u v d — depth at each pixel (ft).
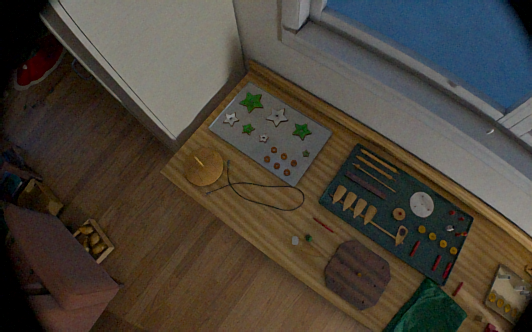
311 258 3.244
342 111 3.701
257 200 3.498
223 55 3.626
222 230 5.930
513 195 2.746
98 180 6.366
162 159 6.529
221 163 3.639
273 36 3.256
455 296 3.037
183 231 5.932
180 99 3.389
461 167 3.024
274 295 5.462
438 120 2.557
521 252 3.171
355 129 3.709
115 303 5.394
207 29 3.033
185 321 5.291
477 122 2.496
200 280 5.576
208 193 3.516
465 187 3.276
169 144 5.335
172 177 3.622
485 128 2.473
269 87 4.092
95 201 6.183
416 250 3.229
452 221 3.338
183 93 3.371
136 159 6.541
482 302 2.988
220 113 3.897
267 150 3.723
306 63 3.311
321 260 3.235
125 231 5.937
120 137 6.761
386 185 3.495
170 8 2.397
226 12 3.127
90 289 4.184
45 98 7.300
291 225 3.383
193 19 2.745
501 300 2.952
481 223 3.335
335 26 2.803
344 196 3.480
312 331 5.209
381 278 3.105
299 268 3.207
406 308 2.984
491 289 2.978
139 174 6.405
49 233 4.639
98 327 5.202
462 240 3.236
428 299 3.014
